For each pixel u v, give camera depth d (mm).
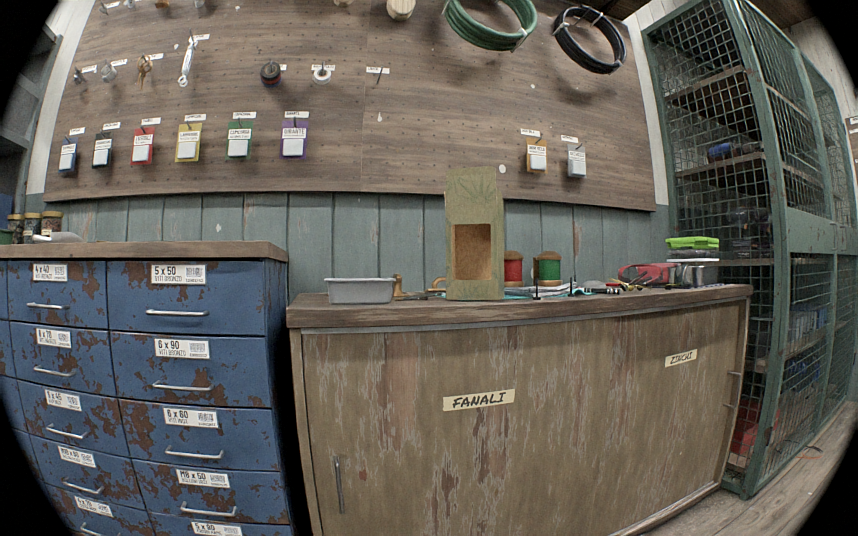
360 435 745
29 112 864
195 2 1006
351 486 735
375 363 758
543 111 1404
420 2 1287
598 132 1473
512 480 832
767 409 1020
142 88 1014
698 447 1061
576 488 882
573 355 878
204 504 638
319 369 729
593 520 932
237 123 1080
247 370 685
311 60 1181
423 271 1309
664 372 998
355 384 746
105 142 946
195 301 662
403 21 1268
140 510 587
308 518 1158
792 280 1997
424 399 782
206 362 663
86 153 953
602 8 1513
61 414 545
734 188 1682
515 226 1392
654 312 986
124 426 599
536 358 851
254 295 694
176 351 645
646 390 978
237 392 677
